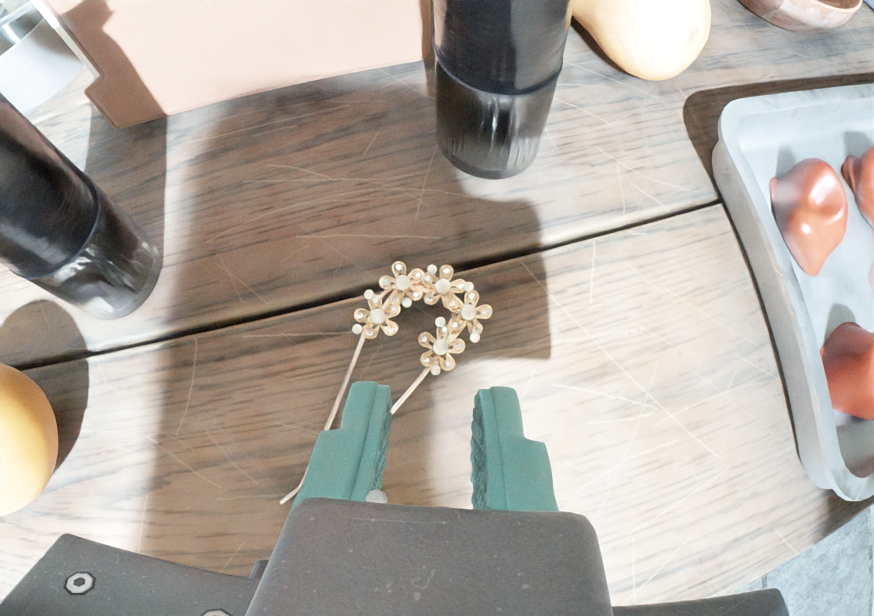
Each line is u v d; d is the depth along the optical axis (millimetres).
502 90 159
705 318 157
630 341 169
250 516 202
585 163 199
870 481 78
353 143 245
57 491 236
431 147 230
